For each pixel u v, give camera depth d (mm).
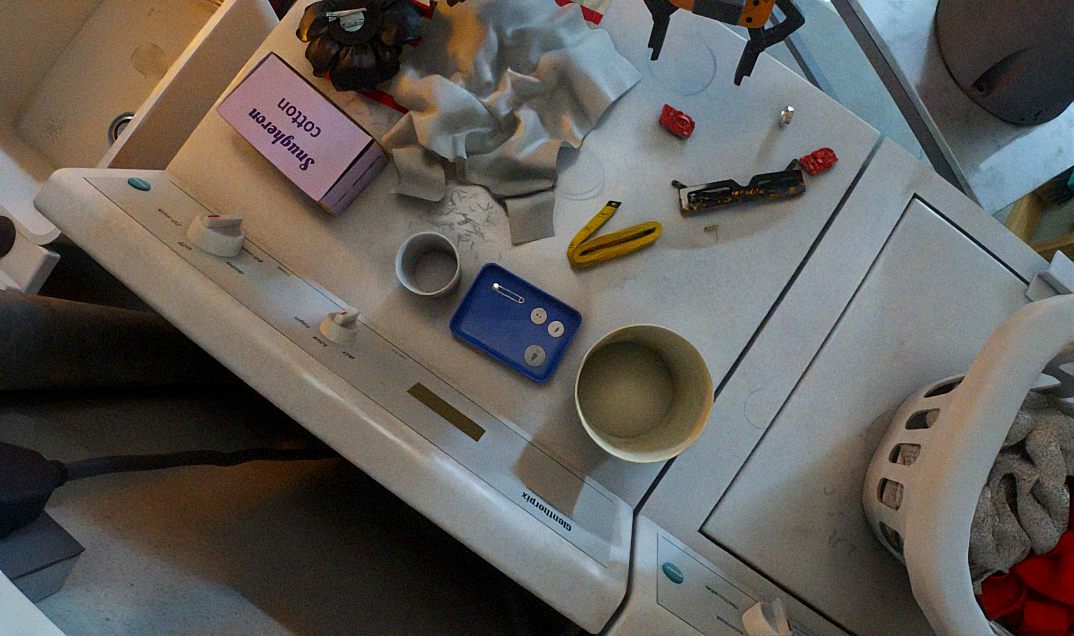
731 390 643
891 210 660
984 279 652
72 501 491
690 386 580
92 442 594
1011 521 510
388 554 843
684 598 533
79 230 520
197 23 1075
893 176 663
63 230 522
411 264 637
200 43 746
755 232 658
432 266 654
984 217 659
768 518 630
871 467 621
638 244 638
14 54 977
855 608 621
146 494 583
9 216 727
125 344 655
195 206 633
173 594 479
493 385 645
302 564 669
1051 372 523
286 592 597
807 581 624
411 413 537
